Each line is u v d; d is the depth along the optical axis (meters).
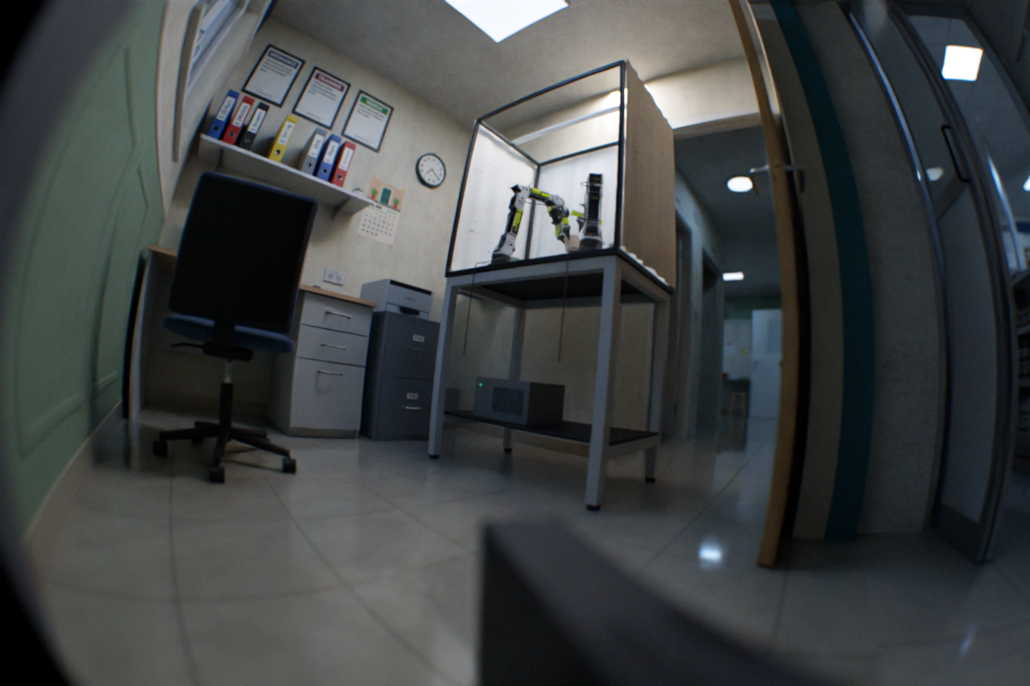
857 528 0.818
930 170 0.782
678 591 0.640
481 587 0.357
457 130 3.068
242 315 0.834
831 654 0.337
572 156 2.295
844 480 0.829
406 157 2.657
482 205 2.062
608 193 2.120
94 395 0.456
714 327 4.951
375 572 0.588
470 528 0.921
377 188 2.465
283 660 0.263
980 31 0.544
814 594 0.541
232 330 0.799
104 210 0.387
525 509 1.142
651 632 0.189
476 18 1.857
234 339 0.848
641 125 1.521
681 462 2.120
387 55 2.164
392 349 1.958
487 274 1.662
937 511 0.662
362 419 1.922
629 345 2.447
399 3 1.694
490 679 0.302
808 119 1.037
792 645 0.393
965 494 0.542
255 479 0.855
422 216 2.814
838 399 0.890
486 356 2.775
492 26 1.932
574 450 2.208
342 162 1.954
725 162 3.277
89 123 0.186
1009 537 0.397
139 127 0.431
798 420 1.533
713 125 2.073
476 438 2.432
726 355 7.905
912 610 0.359
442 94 2.670
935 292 0.795
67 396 0.278
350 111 2.205
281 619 0.346
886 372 0.870
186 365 1.395
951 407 0.710
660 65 2.216
